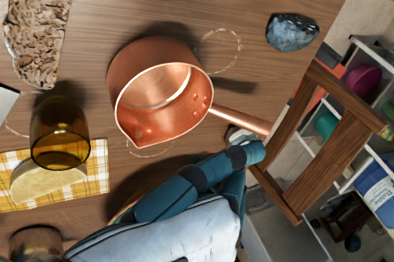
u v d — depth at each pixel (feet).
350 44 5.823
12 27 1.003
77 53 1.233
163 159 1.992
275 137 2.768
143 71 1.127
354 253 14.031
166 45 1.239
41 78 1.192
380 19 5.618
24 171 1.468
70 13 1.103
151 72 1.445
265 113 2.064
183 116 1.536
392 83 4.944
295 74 1.887
